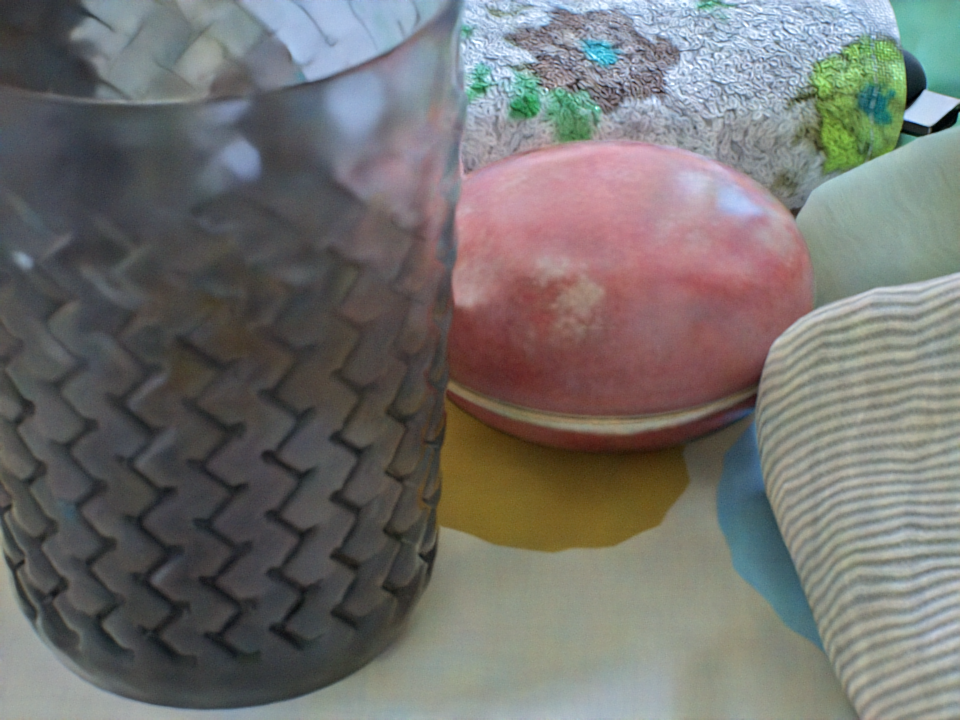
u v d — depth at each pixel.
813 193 0.513
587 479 0.470
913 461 0.420
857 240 0.497
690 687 0.423
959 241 0.494
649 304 0.451
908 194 0.504
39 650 0.433
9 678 0.428
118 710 0.421
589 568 0.449
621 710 0.419
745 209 0.472
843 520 0.418
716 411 0.459
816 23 0.545
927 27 0.615
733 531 0.457
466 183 0.484
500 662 0.429
